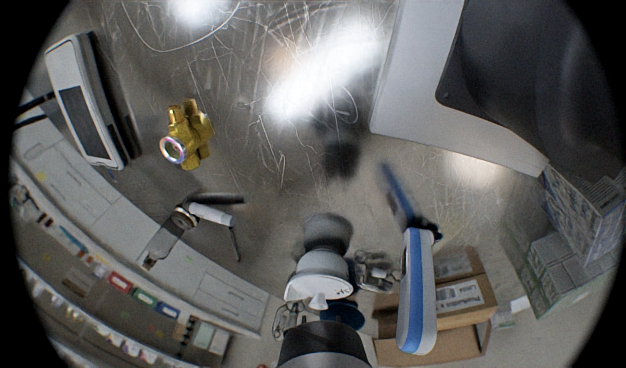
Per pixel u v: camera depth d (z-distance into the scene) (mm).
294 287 269
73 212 707
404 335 135
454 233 239
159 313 1177
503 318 452
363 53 129
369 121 163
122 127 196
